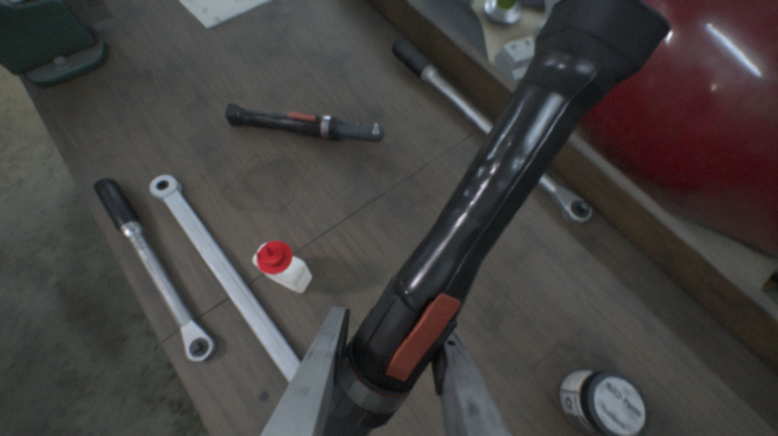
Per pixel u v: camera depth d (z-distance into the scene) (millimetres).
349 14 684
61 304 1254
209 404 399
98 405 1137
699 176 527
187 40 627
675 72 469
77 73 570
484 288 477
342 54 639
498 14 837
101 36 608
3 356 1175
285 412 96
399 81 621
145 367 1191
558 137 106
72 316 1241
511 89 536
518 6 854
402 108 596
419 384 422
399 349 130
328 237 492
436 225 130
